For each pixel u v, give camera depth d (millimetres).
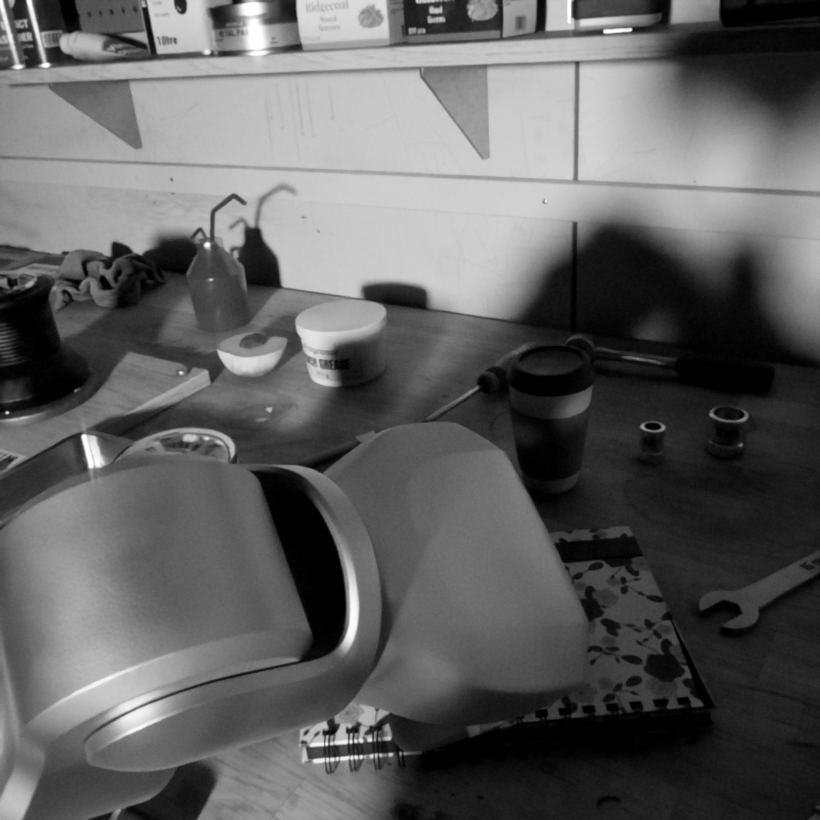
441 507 209
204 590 141
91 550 140
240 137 1101
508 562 215
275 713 156
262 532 159
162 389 831
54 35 1081
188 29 925
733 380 760
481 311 1003
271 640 145
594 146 836
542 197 868
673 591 522
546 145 864
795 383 768
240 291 1014
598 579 517
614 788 398
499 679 194
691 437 694
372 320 827
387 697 191
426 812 394
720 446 656
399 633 180
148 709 138
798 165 738
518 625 203
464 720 207
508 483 239
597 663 453
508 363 798
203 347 977
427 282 1030
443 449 227
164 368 881
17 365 782
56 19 1079
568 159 857
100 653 132
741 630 482
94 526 142
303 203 1088
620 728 423
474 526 214
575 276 915
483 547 212
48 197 1407
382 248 1047
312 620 190
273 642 146
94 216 1357
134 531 142
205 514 149
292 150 1060
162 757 144
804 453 657
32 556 142
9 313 759
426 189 944
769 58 715
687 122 776
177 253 1278
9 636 143
